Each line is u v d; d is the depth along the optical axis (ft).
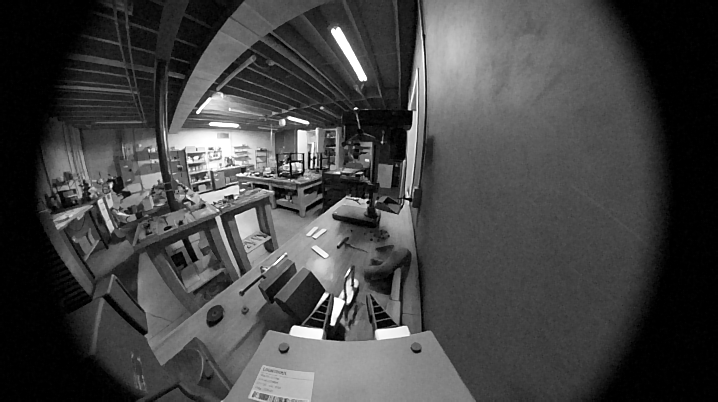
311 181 9.751
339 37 3.214
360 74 5.788
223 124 11.620
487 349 0.229
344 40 3.277
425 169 2.252
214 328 0.581
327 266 1.649
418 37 2.333
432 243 1.332
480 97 0.536
